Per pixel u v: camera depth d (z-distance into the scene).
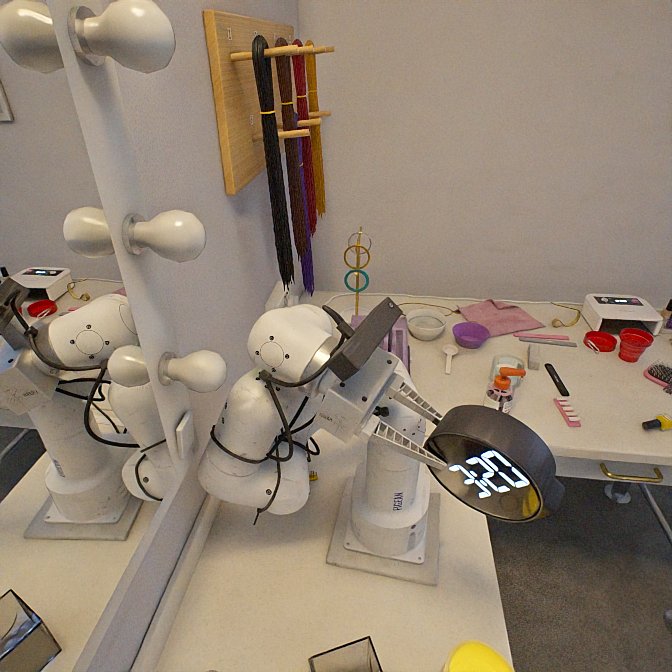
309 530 0.780
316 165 1.226
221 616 0.662
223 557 0.739
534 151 1.360
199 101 0.663
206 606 0.674
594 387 1.104
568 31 1.201
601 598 1.430
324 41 1.280
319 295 1.524
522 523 1.657
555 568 1.513
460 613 0.664
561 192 1.411
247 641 0.634
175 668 0.607
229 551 0.748
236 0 0.785
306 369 0.515
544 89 1.275
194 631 0.645
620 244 1.472
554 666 1.273
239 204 0.865
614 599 1.427
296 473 0.658
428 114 1.343
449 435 0.468
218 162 0.749
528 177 1.400
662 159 1.330
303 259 1.127
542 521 1.663
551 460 0.455
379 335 0.484
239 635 0.640
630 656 1.293
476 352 1.234
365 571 0.715
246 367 0.974
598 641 1.326
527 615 1.388
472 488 0.500
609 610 1.399
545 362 1.193
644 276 1.517
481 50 1.246
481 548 0.750
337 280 1.662
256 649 0.625
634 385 1.109
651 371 1.133
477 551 0.745
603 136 1.318
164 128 0.568
